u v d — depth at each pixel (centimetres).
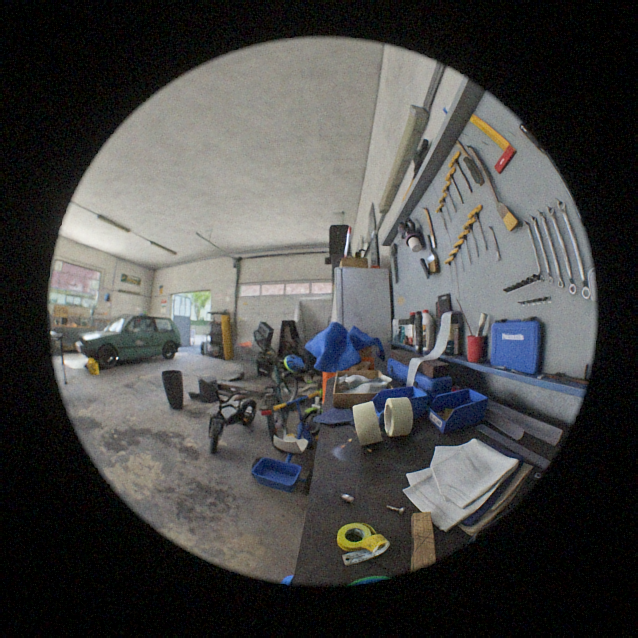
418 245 98.7
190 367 380.9
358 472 26.0
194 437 121.2
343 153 214.1
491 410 32.4
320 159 228.2
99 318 322.2
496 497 7.6
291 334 450.6
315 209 378.1
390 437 37.3
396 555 6.1
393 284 169.7
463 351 65.5
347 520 14.3
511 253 35.6
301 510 63.8
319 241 550.3
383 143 139.6
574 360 11.5
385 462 27.9
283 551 31.0
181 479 63.5
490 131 21.5
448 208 67.5
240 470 94.5
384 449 32.7
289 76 77.5
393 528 11.2
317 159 228.1
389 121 105.5
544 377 19.4
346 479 24.2
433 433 34.8
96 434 45.3
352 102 118.5
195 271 605.9
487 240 46.4
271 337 437.5
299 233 494.1
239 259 576.6
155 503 30.7
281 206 359.2
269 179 268.6
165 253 498.0
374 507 16.3
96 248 273.5
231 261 596.5
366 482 22.8
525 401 27.8
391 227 137.0
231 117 122.8
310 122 154.1
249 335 563.6
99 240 247.7
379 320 171.5
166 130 96.5
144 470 51.5
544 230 19.6
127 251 390.6
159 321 603.2
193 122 107.0
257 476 74.9
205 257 604.5
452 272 73.9
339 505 17.7
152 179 174.4
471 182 45.5
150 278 607.2
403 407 36.8
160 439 97.1
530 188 19.2
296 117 143.7
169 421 132.8
